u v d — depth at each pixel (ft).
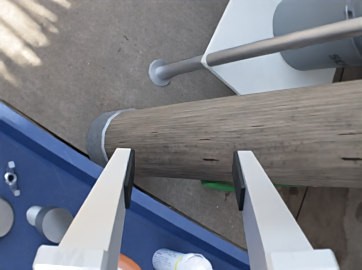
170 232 1.672
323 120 2.150
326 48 4.201
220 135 2.760
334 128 2.093
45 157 1.381
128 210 1.574
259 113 2.539
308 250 0.456
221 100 2.967
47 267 0.428
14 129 1.199
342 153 2.073
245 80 4.377
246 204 0.614
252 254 0.550
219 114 2.829
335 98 2.149
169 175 3.506
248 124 2.574
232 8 4.317
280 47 3.382
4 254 1.302
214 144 2.798
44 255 0.441
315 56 4.391
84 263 0.434
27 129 1.202
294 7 4.416
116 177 0.627
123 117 3.886
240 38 4.362
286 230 0.513
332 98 2.165
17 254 1.328
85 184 1.478
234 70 4.294
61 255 0.442
